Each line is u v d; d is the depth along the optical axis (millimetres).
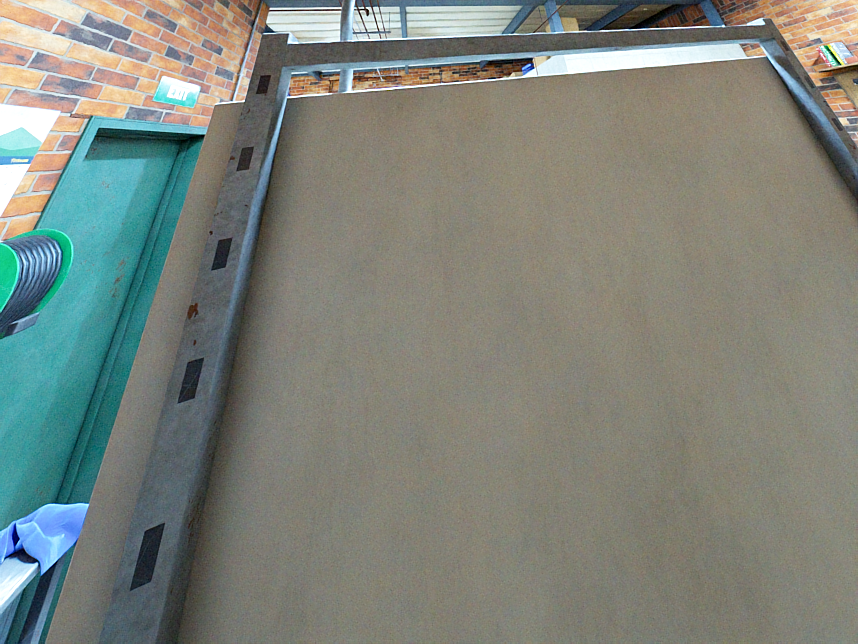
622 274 442
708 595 314
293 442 298
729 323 445
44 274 914
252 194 353
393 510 292
